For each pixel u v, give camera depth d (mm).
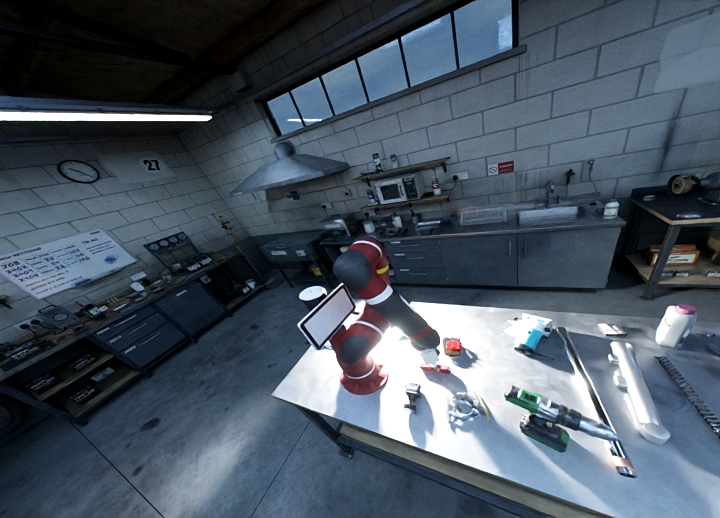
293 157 2627
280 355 2395
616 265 2411
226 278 3989
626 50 1558
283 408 1839
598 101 1746
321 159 2716
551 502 932
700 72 1507
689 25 1417
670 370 793
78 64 2159
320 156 2840
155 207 3206
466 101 2020
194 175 3635
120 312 2390
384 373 1036
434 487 1218
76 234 2587
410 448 1209
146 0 1671
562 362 904
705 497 542
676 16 1416
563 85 1759
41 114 1552
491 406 823
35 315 2352
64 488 1674
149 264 3125
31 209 2358
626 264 2293
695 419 667
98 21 1768
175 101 3082
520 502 951
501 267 2274
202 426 1864
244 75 2515
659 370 801
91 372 2509
